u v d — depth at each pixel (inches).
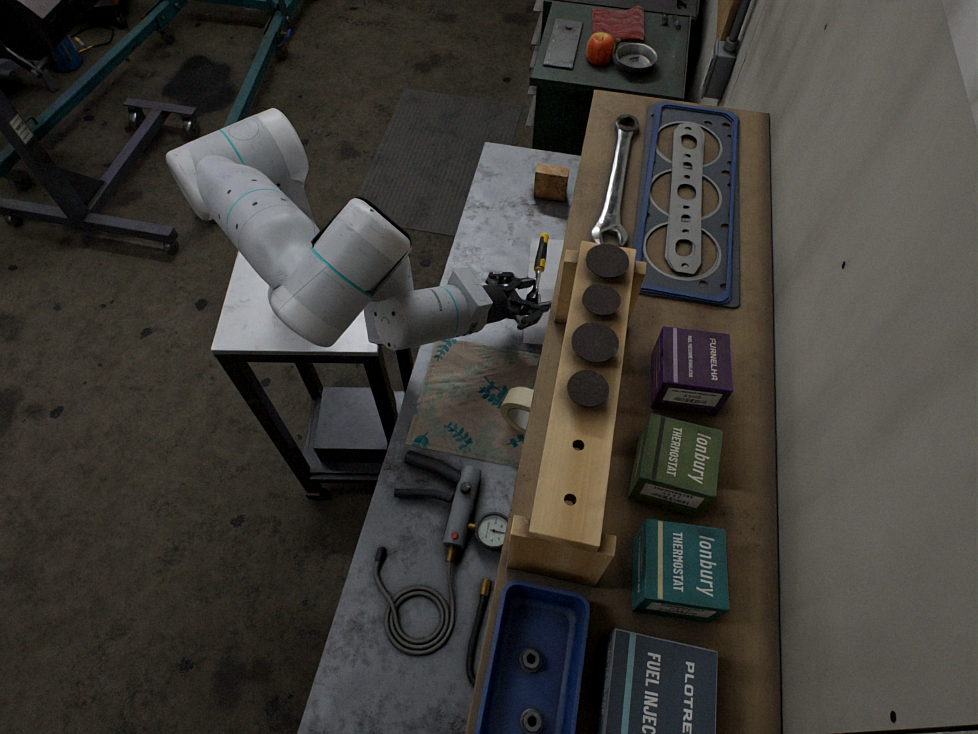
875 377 21.20
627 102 41.03
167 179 113.91
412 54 132.96
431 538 45.55
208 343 96.11
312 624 75.82
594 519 21.55
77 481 84.86
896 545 18.25
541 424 29.28
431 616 42.86
